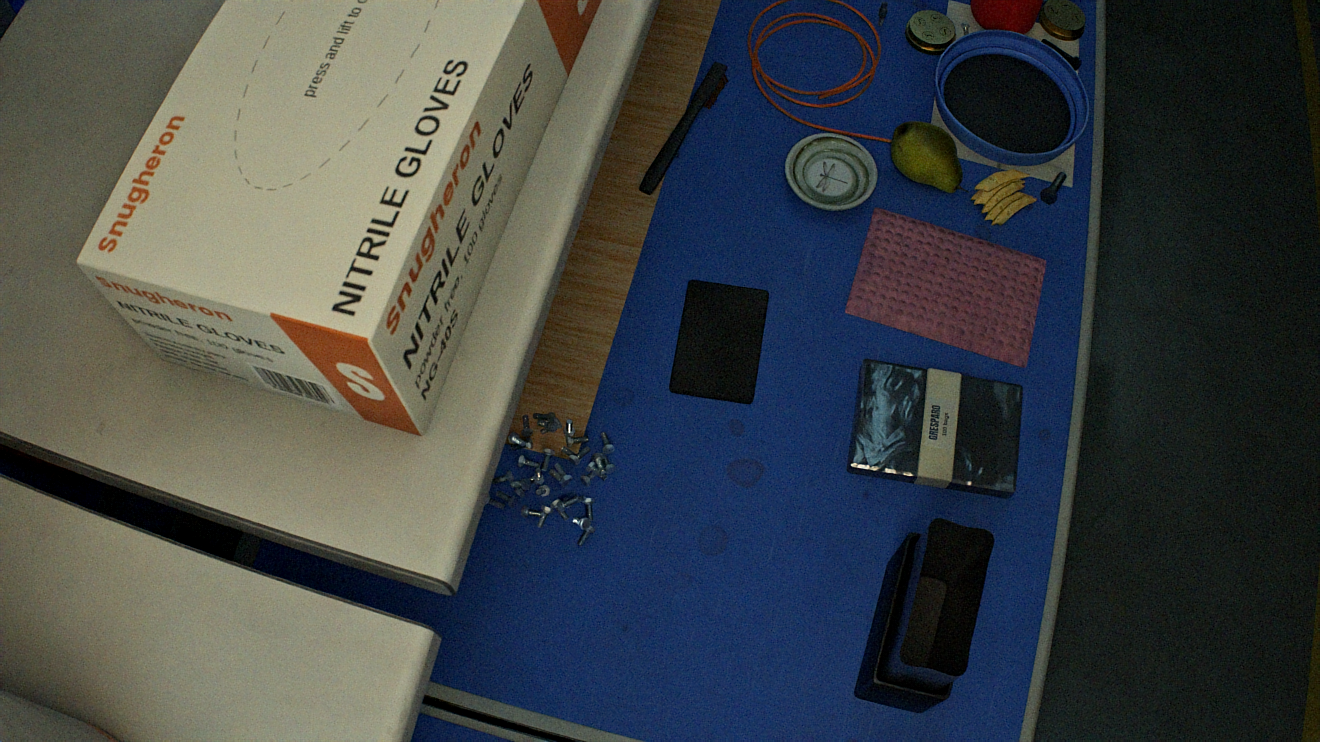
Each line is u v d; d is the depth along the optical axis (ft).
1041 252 3.672
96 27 1.702
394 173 1.211
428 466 1.366
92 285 1.485
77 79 1.653
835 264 3.660
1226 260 7.075
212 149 1.236
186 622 1.284
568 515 3.328
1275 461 6.461
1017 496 3.322
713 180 3.801
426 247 1.220
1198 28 7.969
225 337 1.256
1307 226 7.194
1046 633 3.149
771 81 3.964
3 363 1.437
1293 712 5.781
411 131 1.235
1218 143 7.489
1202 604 6.103
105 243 1.187
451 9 1.311
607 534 3.303
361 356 1.174
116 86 1.641
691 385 3.465
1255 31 7.982
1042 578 3.213
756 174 3.809
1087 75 3.996
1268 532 6.268
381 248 1.172
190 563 1.316
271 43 1.301
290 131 1.241
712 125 3.897
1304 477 6.407
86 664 1.258
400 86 1.263
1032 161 3.750
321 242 1.177
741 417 3.447
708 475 3.372
